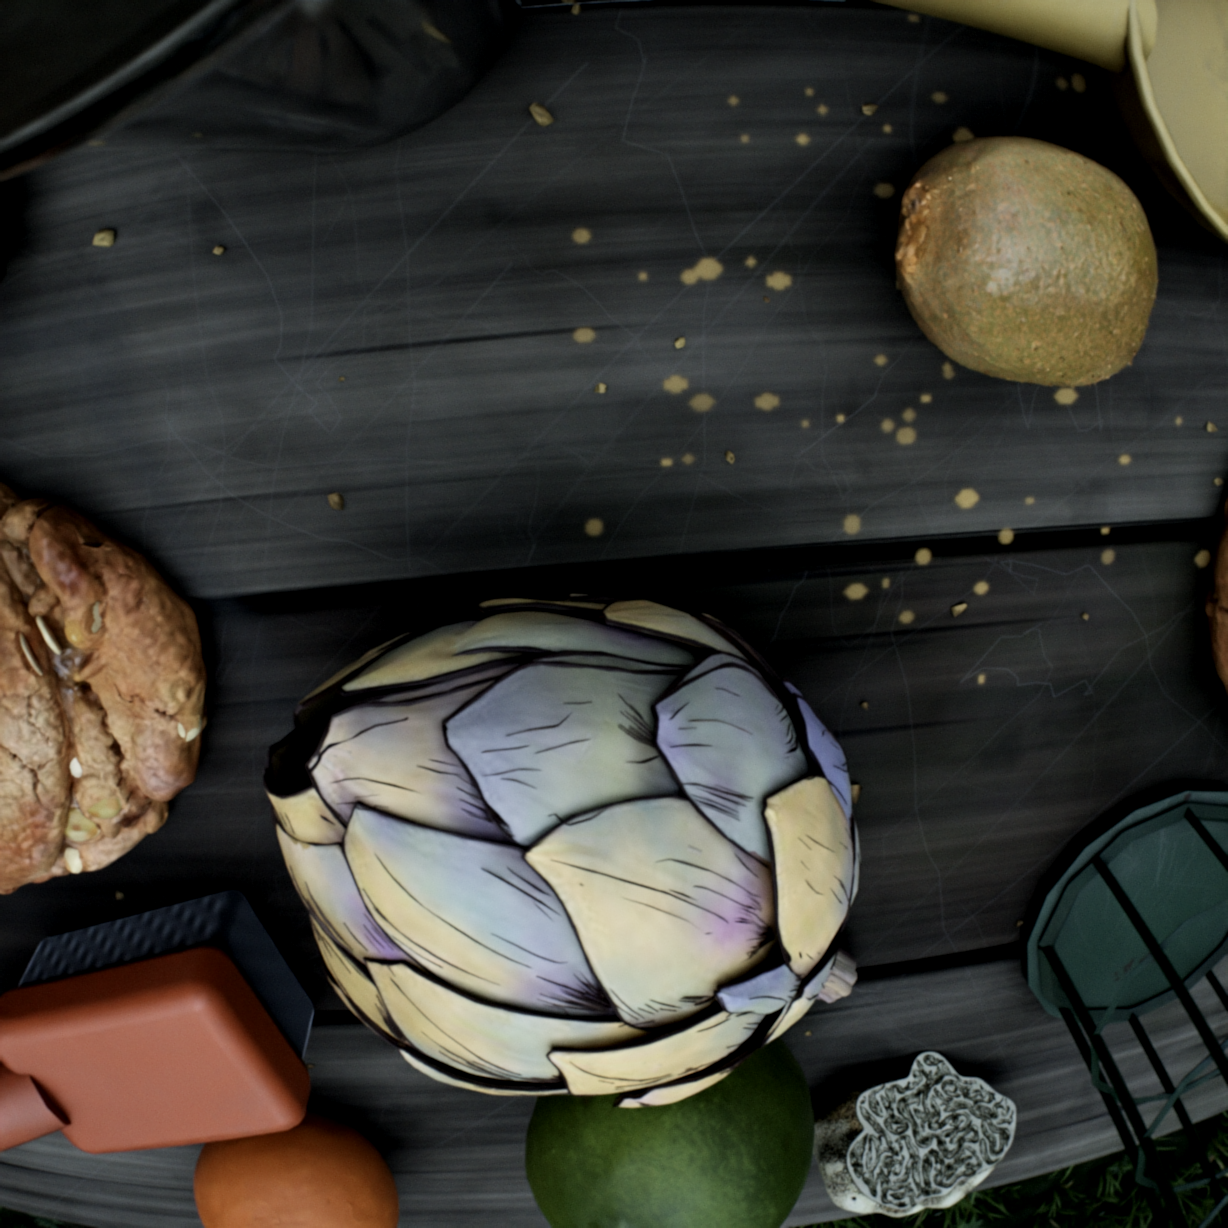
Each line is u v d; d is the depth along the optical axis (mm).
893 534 233
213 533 228
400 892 155
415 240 207
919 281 182
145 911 266
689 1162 218
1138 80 156
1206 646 248
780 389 221
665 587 237
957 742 255
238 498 225
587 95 197
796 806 170
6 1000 237
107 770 230
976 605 241
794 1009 178
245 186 201
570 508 229
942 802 261
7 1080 230
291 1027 259
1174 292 213
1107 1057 227
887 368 219
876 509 231
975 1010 289
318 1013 287
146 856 259
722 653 188
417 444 223
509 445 223
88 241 202
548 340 215
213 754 249
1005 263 170
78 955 253
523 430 222
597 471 226
